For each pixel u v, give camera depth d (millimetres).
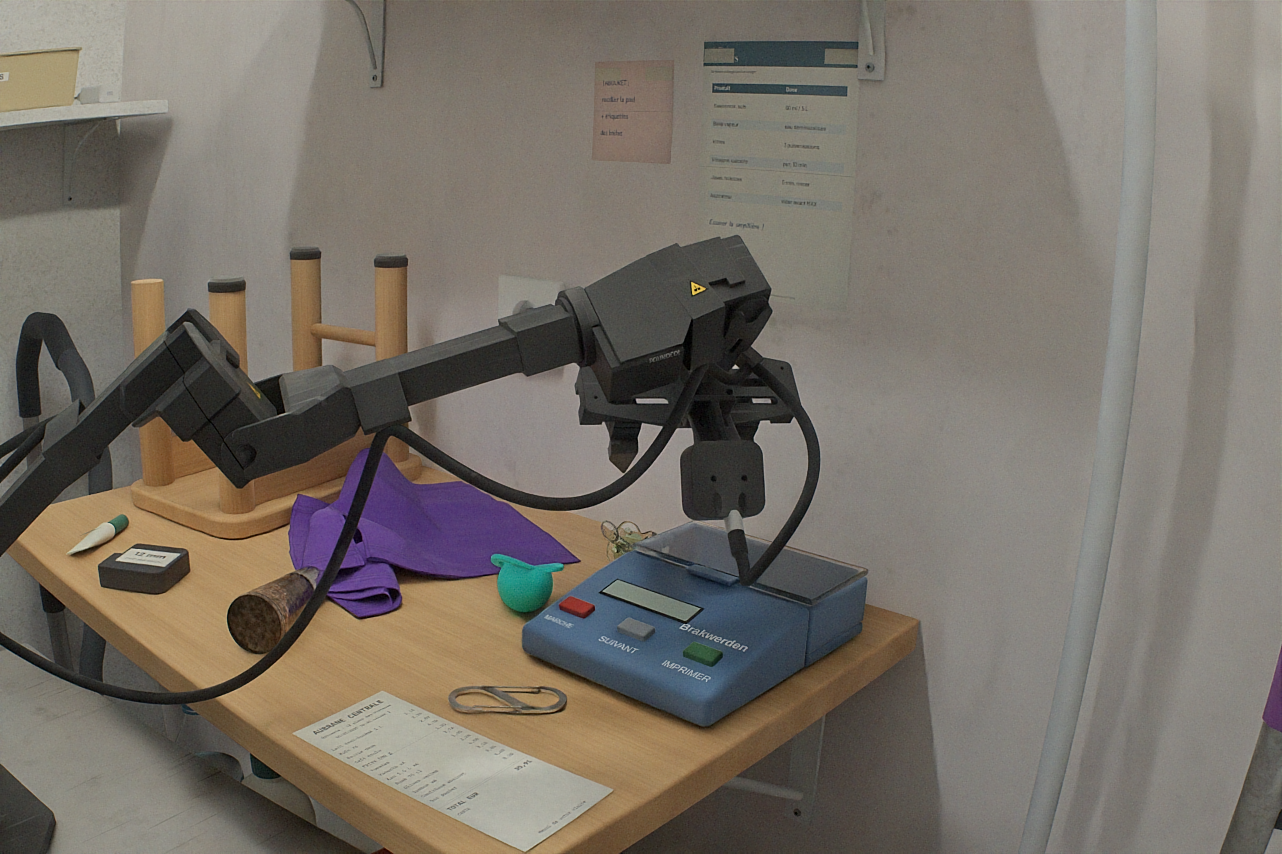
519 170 1077
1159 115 687
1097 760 802
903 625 872
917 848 924
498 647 815
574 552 1008
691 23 919
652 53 950
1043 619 816
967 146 787
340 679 752
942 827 904
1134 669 772
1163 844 771
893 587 898
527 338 630
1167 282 709
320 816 1353
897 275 845
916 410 856
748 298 666
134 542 976
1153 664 761
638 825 628
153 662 775
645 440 1038
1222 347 691
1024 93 749
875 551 903
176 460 1095
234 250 1440
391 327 1144
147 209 1594
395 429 610
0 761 713
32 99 1318
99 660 1389
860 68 823
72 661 1685
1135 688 773
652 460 653
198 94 1447
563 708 731
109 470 1386
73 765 729
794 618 763
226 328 959
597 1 977
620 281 657
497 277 1123
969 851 890
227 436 564
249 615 778
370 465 617
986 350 809
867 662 822
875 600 911
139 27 1547
